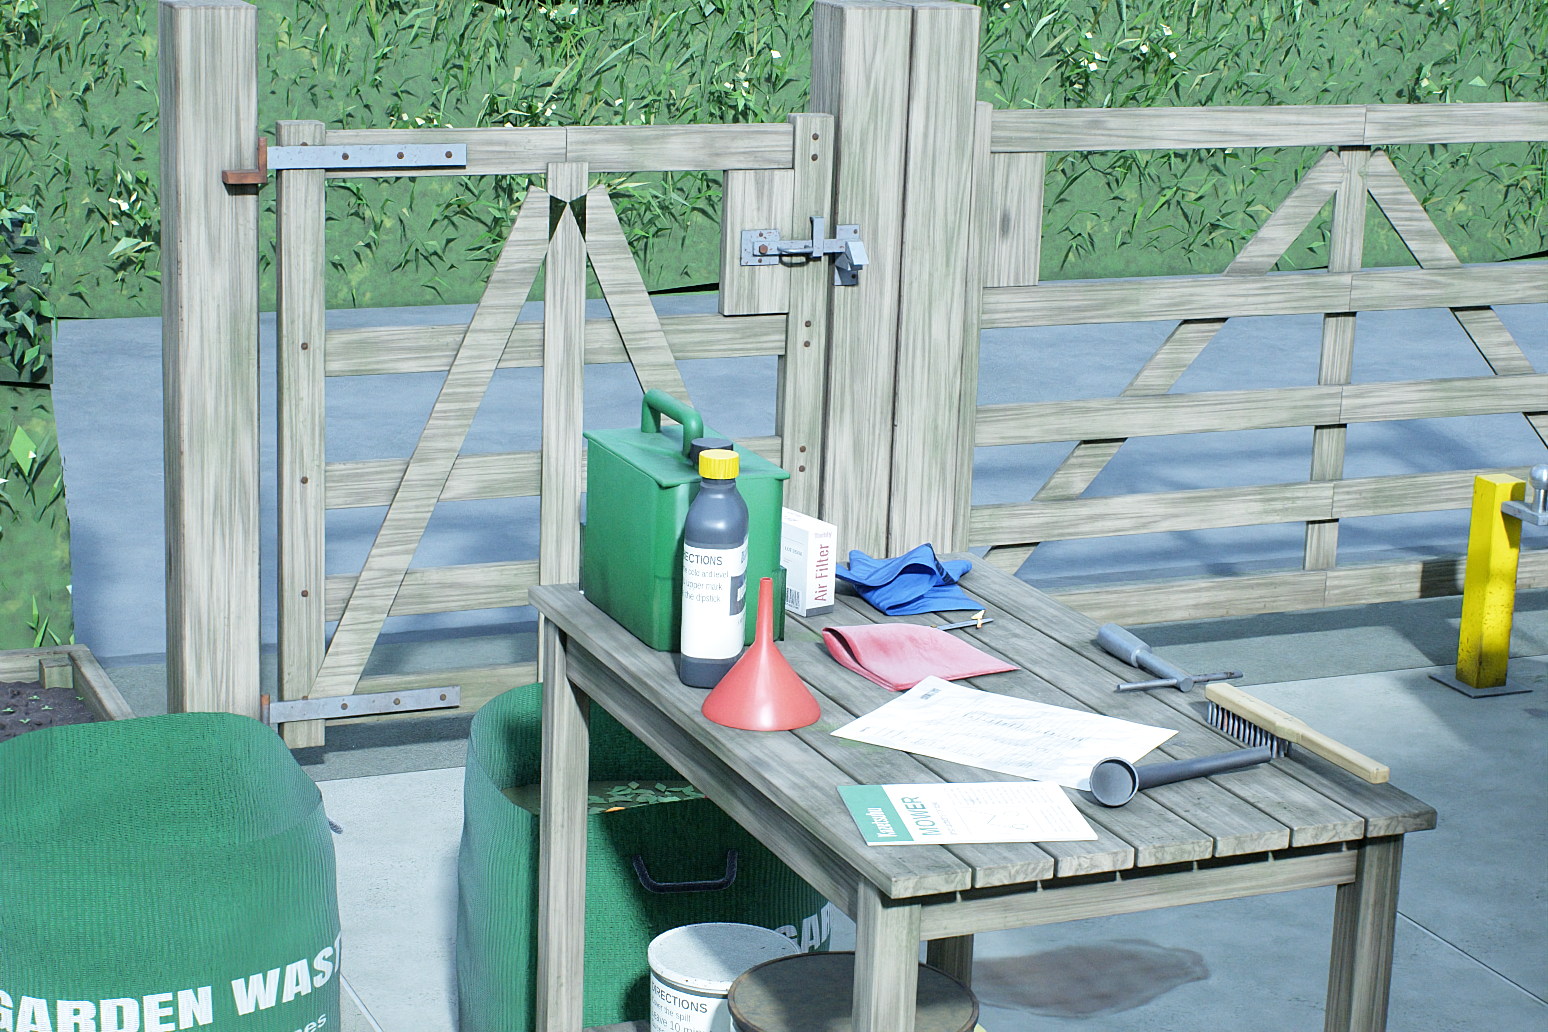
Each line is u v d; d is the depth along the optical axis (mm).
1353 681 5777
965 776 2847
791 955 3267
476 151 4839
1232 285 5640
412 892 4545
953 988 3200
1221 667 5834
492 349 4919
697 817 3629
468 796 3784
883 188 5164
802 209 5084
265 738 3797
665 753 3113
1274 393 5737
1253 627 6114
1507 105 5792
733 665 3082
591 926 3645
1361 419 5833
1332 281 5728
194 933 3447
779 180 5054
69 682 4631
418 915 4458
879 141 5139
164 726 3848
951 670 3156
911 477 5323
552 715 3399
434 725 5315
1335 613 6238
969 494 5507
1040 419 5543
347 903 4493
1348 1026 2878
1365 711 5596
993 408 5497
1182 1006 4237
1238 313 5660
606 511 3300
